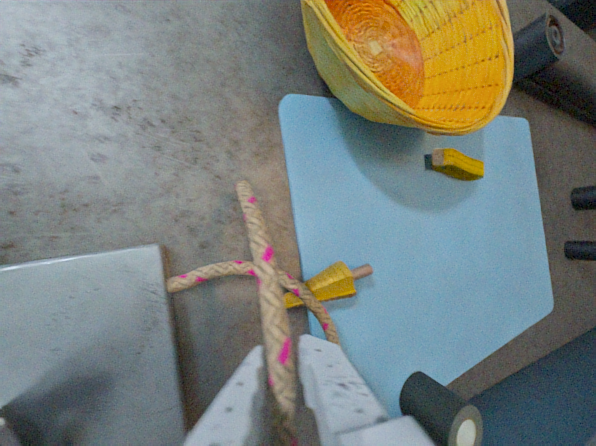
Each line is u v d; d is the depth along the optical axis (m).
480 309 0.277
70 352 0.115
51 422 0.111
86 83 0.135
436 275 0.247
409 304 0.228
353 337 0.198
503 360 0.298
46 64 0.128
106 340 0.121
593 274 0.440
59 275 0.115
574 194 0.413
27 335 0.109
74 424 0.114
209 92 0.163
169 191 0.149
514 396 0.265
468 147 0.285
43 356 0.111
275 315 0.084
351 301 0.200
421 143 0.249
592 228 0.451
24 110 0.123
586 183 0.451
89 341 0.118
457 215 0.269
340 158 0.203
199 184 0.157
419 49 0.251
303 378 0.090
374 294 0.211
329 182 0.197
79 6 0.135
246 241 0.168
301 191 0.185
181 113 0.155
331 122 0.201
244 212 0.114
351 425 0.054
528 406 0.250
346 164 0.206
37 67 0.126
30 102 0.124
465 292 0.267
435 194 0.254
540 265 0.346
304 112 0.191
